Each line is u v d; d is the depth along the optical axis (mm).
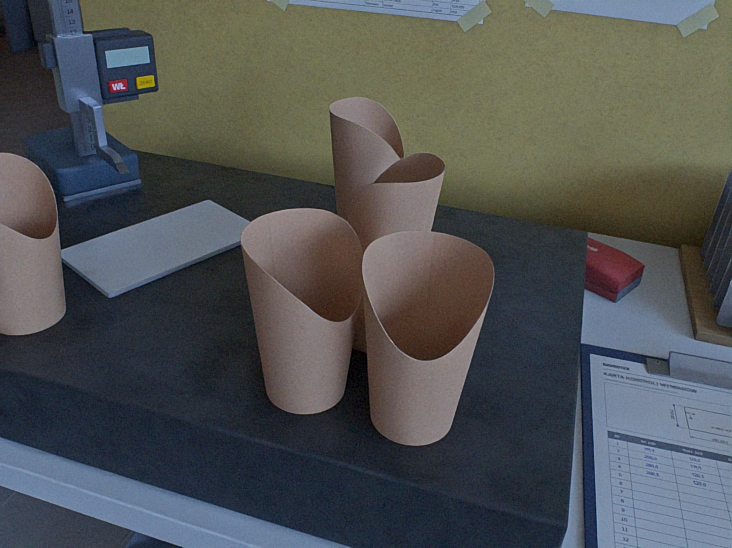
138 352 497
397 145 674
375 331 392
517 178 921
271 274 454
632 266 767
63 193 699
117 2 972
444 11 841
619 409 598
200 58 976
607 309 744
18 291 484
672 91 808
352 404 462
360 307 475
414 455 425
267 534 471
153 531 492
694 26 766
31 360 483
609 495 513
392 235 421
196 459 457
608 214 907
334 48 909
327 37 904
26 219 523
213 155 1053
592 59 817
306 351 415
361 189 503
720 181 842
